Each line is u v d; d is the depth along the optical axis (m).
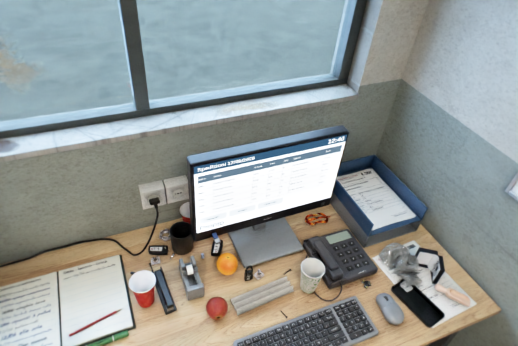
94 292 1.290
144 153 1.331
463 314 1.338
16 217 1.293
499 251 1.346
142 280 1.269
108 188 1.364
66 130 1.238
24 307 1.239
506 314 1.377
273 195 1.362
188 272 1.329
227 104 1.415
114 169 1.324
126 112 1.295
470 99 1.325
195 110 1.372
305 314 1.274
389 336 1.260
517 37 1.148
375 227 1.506
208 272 1.389
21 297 1.263
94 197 1.365
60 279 1.318
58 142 1.191
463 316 1.333
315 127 1.575
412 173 1.648
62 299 1.266
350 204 1.540
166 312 1.260
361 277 1.398
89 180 1.313
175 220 1.557
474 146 1.348
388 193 1.653
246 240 1.487
